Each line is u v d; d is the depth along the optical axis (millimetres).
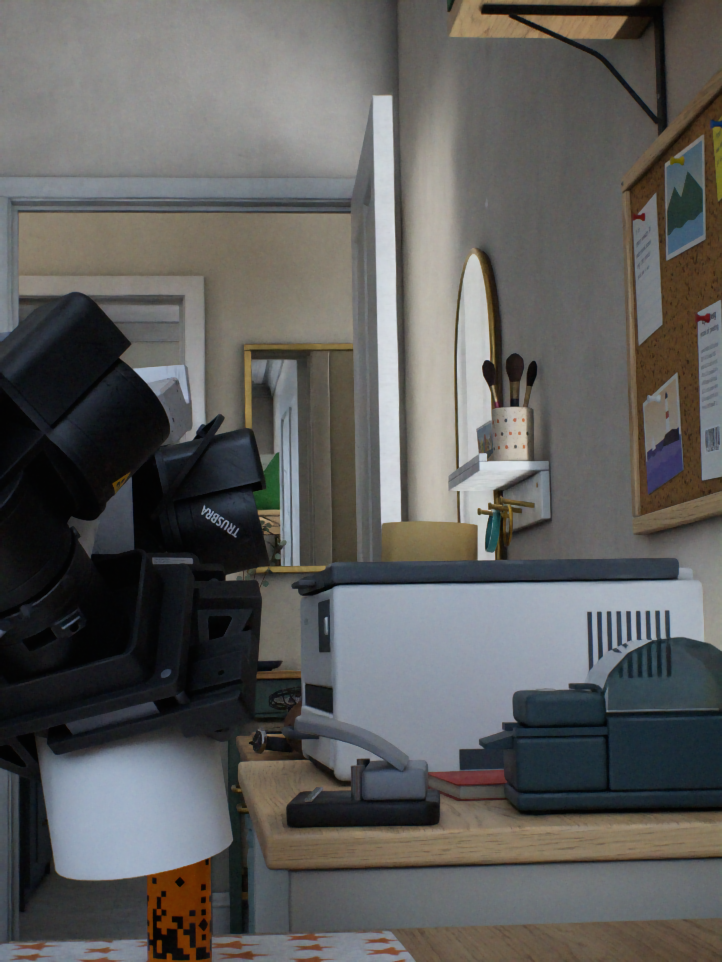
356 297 4346
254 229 5697
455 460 3591
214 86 4482
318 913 1190
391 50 4531
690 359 1843
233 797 5272
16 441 705
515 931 1142
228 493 968
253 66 4495
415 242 4198
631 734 1286
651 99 2035
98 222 5654
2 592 703
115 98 4456
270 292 5682
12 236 4440
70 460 709
